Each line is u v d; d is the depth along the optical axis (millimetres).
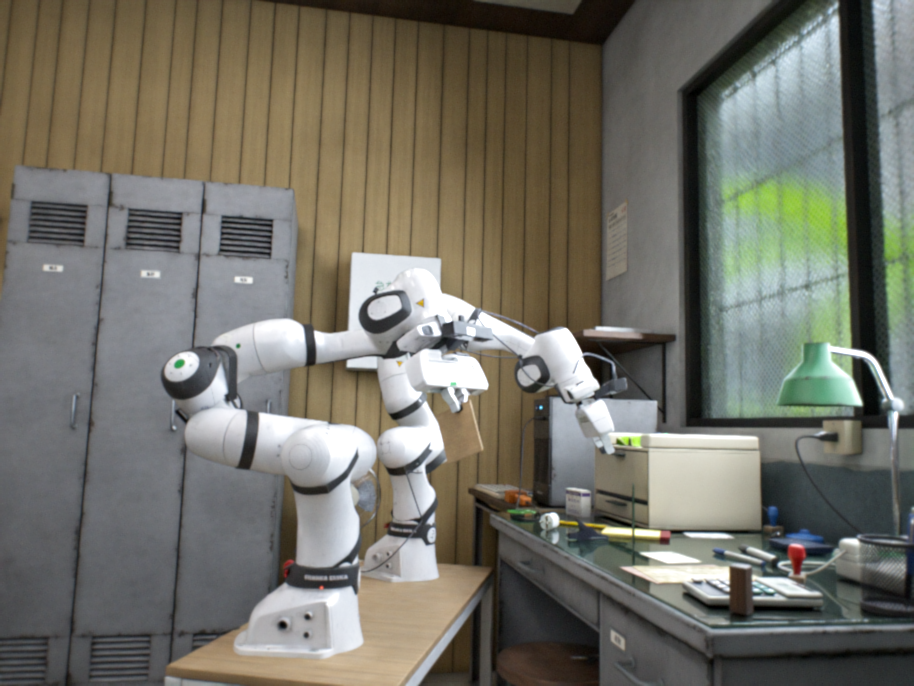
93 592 2243
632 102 2938
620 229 2995
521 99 3201
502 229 3122
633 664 1133
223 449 1322
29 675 2189
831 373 1334
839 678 931
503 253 3104
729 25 2230
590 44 3296
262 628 1221
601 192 3223
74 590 2243
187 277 2403
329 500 1238
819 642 915
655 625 1075
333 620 1220
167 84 2919
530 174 3169
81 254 2349
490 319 1859
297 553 1275
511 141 3170
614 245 3048
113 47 2896
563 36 3240
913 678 951
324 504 1239
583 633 2040
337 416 2896
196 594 2298
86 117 2846
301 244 2947
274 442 1312
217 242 2434
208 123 2932
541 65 3238
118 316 2349
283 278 2461
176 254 2405
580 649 1735
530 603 2021
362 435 1355
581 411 1626
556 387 1685
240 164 2944
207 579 2309
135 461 2309
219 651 1212
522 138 3181
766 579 1083
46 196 2349
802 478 1789
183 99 2924
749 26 2144
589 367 3119
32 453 2256
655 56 2744
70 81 2850
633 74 2942
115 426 2309
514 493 2315
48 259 2328
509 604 2010
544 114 3214
